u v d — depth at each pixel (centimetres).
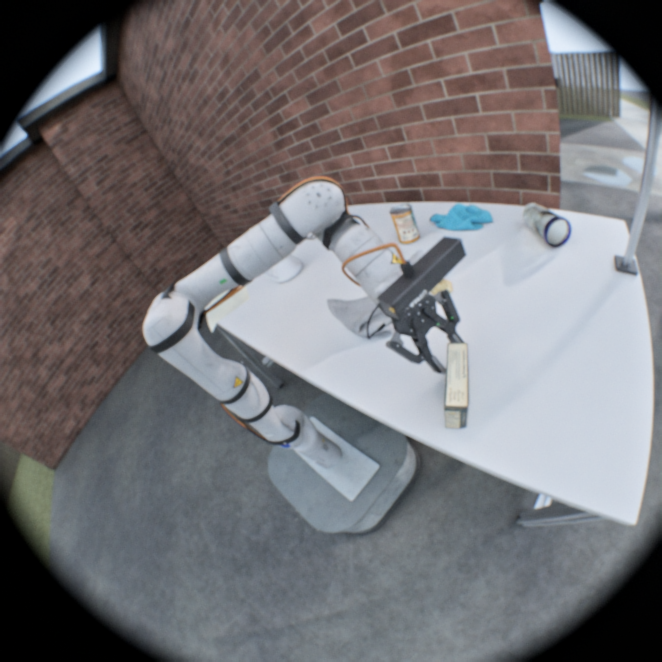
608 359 31.4
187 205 264.9
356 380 52.3
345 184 122.8
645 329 29.8
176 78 113.6
